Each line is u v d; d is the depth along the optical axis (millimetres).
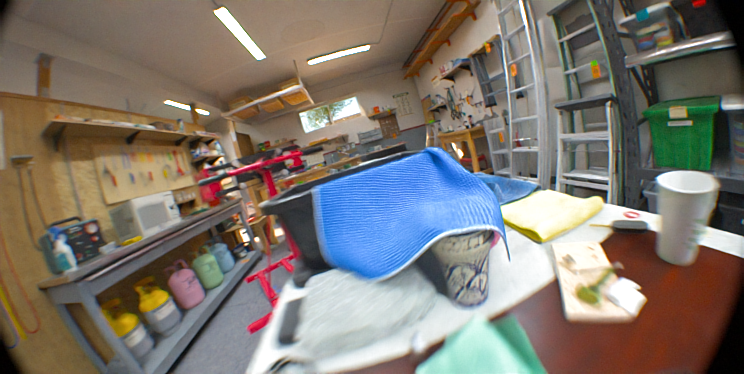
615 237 202
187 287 1274
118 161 1261
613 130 870
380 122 4712
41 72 515
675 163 460
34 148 516
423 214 271
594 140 1029
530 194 442
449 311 237
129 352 624
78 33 739
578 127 1398
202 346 1020
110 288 902
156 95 1974
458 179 334
